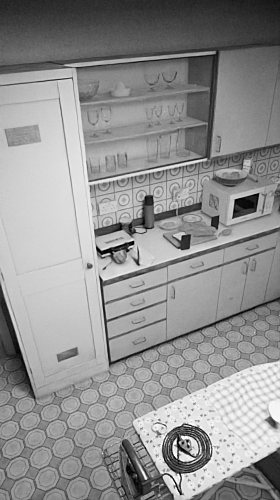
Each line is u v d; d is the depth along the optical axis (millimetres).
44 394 2727
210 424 1494
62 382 2745
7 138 1724
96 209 2739
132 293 2562
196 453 1396
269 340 3091
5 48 1995
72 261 2230
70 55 2148
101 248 2516
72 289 2349
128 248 2630
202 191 3092
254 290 3180
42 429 2503
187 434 1453
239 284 3042
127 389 2744
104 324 2667
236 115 2487
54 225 2063
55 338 2500
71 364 2698
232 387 1638
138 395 2695
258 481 2152
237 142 2606
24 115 1709
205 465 1356
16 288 2156
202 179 3027
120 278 2411
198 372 2845
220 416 1522
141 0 2163
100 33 2158
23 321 2300
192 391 2701
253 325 3253
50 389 2727
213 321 3150
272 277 3198
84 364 2748
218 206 2883
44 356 2540
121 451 1383
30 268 2137
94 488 2165
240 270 2953
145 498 1255
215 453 1392
